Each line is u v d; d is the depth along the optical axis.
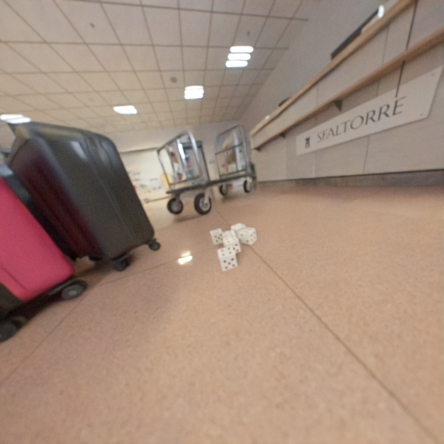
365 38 0.706
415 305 0.210
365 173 0.891
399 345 0.172
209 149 6.702
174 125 5.802
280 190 1.510
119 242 0.461
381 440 0.119
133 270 0.492
